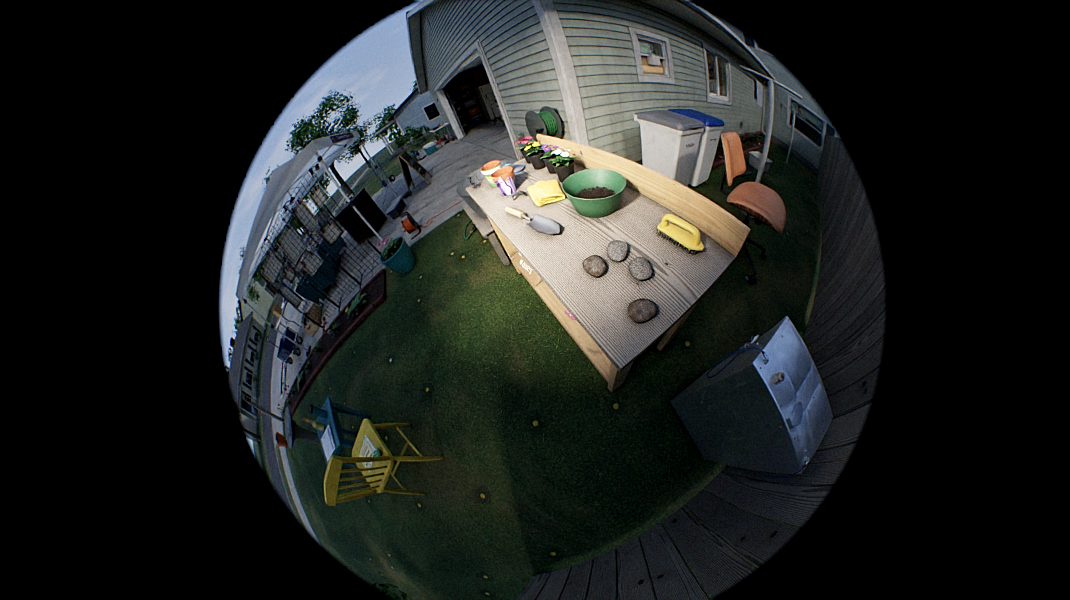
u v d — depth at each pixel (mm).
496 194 982
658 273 577
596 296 582
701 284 530
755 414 399
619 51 972
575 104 1360
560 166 852
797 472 162
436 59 2092
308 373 1861
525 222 807
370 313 2031
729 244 540
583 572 502
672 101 1655
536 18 562
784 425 272
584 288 603
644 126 1394
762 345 428
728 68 1110
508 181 879
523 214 801
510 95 1848
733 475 603
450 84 4494
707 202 526
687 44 808
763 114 2402
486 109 5741
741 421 475
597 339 523
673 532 518
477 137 4908
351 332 1972
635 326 518
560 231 739
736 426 508
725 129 2443
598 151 796
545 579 511
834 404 217
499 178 849
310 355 2022
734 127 2504
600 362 1082
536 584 463
